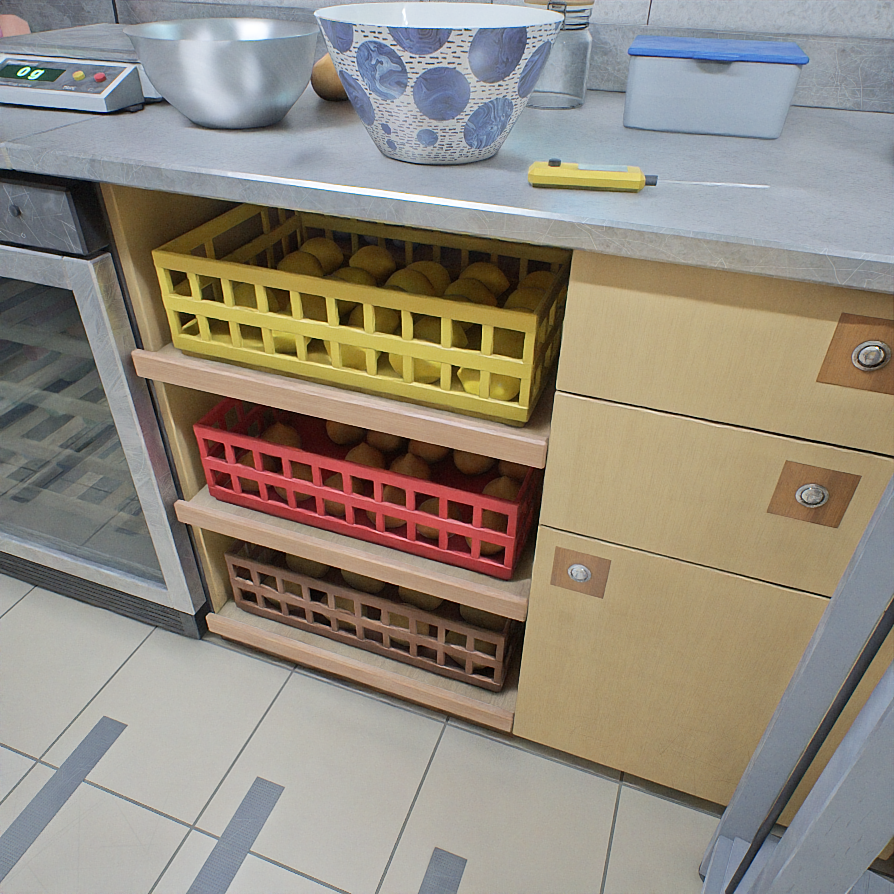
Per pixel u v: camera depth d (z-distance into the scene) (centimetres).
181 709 120.6
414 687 114.4
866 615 64.5
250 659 129.0
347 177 70.1
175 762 113.0
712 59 80.3
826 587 76.0
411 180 69.5
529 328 76.1
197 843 103.0
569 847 103.3
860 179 71.9
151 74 80.8
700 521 76.9
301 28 90.1
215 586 126.4
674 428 71.7
